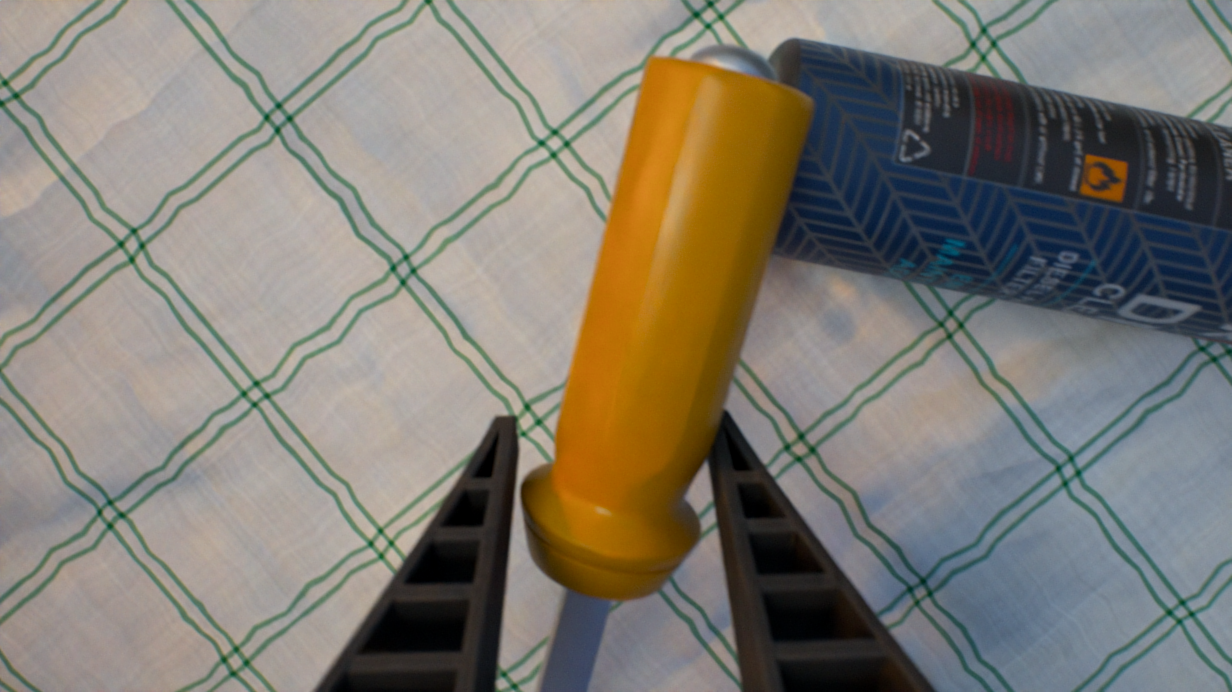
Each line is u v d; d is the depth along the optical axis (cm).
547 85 21.4
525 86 21.4
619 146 21.4
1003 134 16.6
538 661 22.3
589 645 15.6
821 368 21.7
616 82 21.4
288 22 21.3
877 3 21.4
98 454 21.9
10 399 21.8
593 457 13.7
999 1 21.4
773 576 11.9
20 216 21.5
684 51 21.4
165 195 21.5
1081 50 21.5
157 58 21.3
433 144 21.5
